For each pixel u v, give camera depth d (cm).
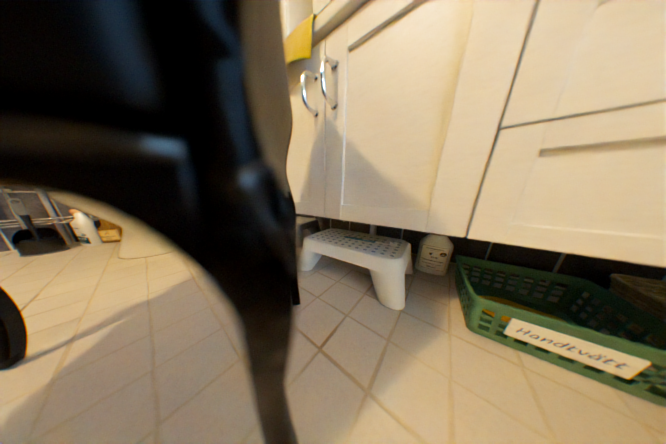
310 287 46.3
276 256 6.5
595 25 14.6
